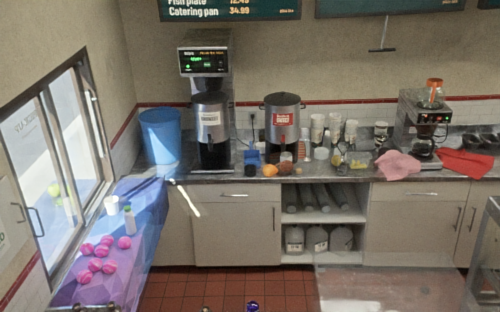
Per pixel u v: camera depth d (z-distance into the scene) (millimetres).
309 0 3119
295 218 3343
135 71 3379
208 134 2969
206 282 3489
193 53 2748
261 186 3132
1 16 1789
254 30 3219
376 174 3101
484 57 3309
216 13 2648
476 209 3149
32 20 2006
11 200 1594
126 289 2197
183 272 3593
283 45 3268
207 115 2986
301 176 3098
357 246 3618
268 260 3462
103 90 2790
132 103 3376
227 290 3411
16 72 1864
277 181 3096
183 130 3573
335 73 3366
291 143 3355
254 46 3273
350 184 3742
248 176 3107
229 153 3219
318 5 2642
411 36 3235
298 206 3477
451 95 3446
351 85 3410
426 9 2654
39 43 2051
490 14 3169
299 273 3550
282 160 3225
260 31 3221
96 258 2255
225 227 3312
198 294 3386
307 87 3420
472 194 3139
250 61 3327
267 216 3259
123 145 3145
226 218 3272
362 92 3437
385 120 3548
